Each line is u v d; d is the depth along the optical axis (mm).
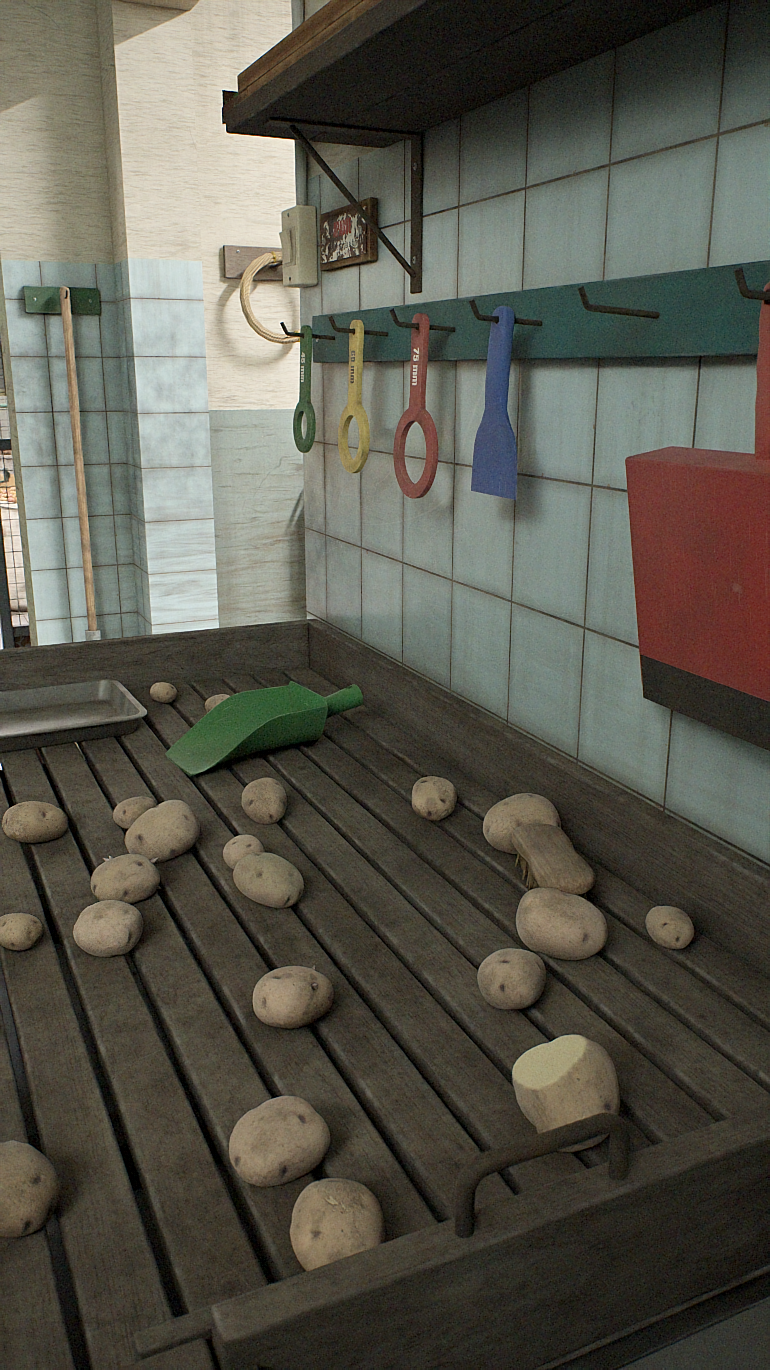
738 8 849
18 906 1027
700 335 901
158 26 2735
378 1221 610
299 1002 812
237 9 2985
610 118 1006
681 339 923
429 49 987
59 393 3050
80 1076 779
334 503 1742
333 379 1684
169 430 3012
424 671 1514
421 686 1470
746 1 841
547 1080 706
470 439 1317
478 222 1239
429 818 1215
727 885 948
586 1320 556
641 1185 548
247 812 1215
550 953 922
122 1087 767
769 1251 610
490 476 1138
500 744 1288
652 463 860
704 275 889
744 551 792
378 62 1029
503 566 1282
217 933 978
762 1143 581
